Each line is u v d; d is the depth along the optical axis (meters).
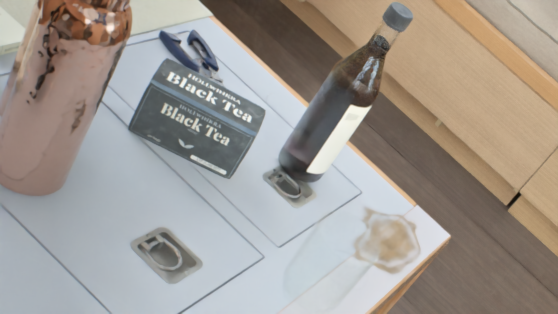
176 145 0.967
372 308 0.983
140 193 0.901
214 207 0.951
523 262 1.987
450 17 1.973
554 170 1.991
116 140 0.937
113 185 0.888
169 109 0.937
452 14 1.959
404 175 1.959
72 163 0.826
